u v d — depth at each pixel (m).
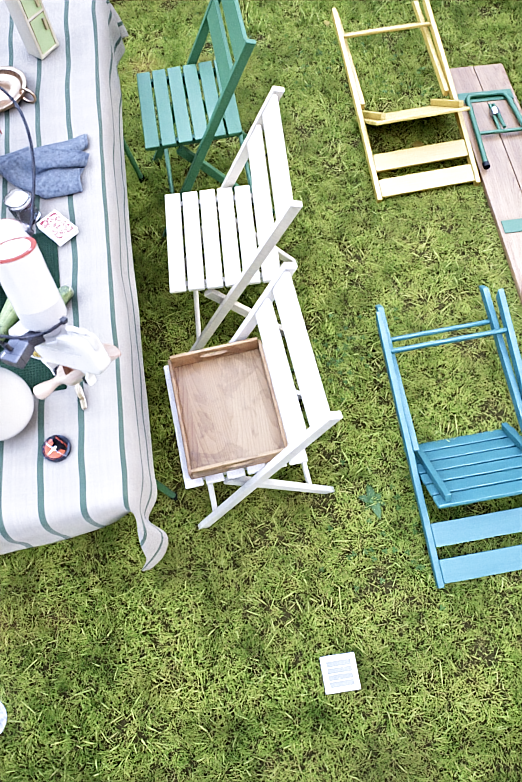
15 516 1.301
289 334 1.449
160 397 2.224
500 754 1.724
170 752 1.791
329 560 1.964
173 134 2.102
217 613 1.929
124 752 1.778
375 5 2.947
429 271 2.337
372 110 2.651
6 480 1.338
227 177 1.970
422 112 2.418
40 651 1.917
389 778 1.728
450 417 2.124
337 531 1.994
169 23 2.950
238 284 1.821
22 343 1.036
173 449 2.132
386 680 1.826
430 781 1.712
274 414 1.680
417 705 1.794
